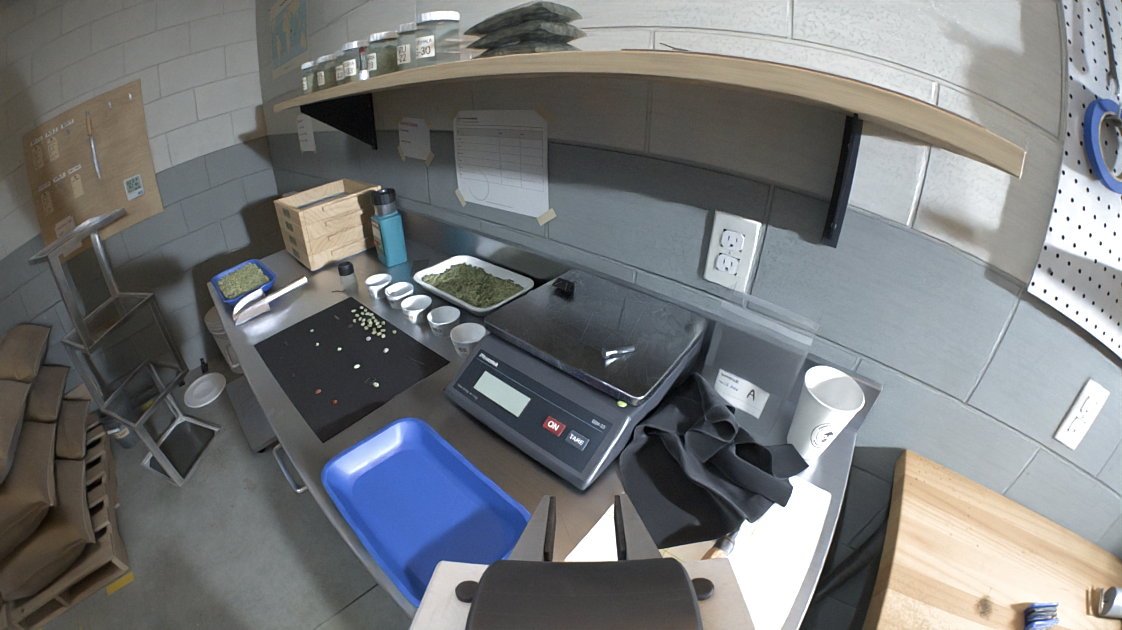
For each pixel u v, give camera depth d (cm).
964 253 32.2
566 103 64.8
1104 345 14.4
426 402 59.6
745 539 38.9
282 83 147.7
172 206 159.7
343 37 100.2
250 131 180.5
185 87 138.0
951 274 34.5
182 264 175.6
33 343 86.9
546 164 73.5
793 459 47.4
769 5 36.5
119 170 124.7
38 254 71.5
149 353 170.5
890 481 49.5
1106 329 13.3
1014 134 20.7
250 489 134.6
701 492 45.0
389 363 67.0
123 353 155.5
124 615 67.5
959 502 34.7
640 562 6.6
